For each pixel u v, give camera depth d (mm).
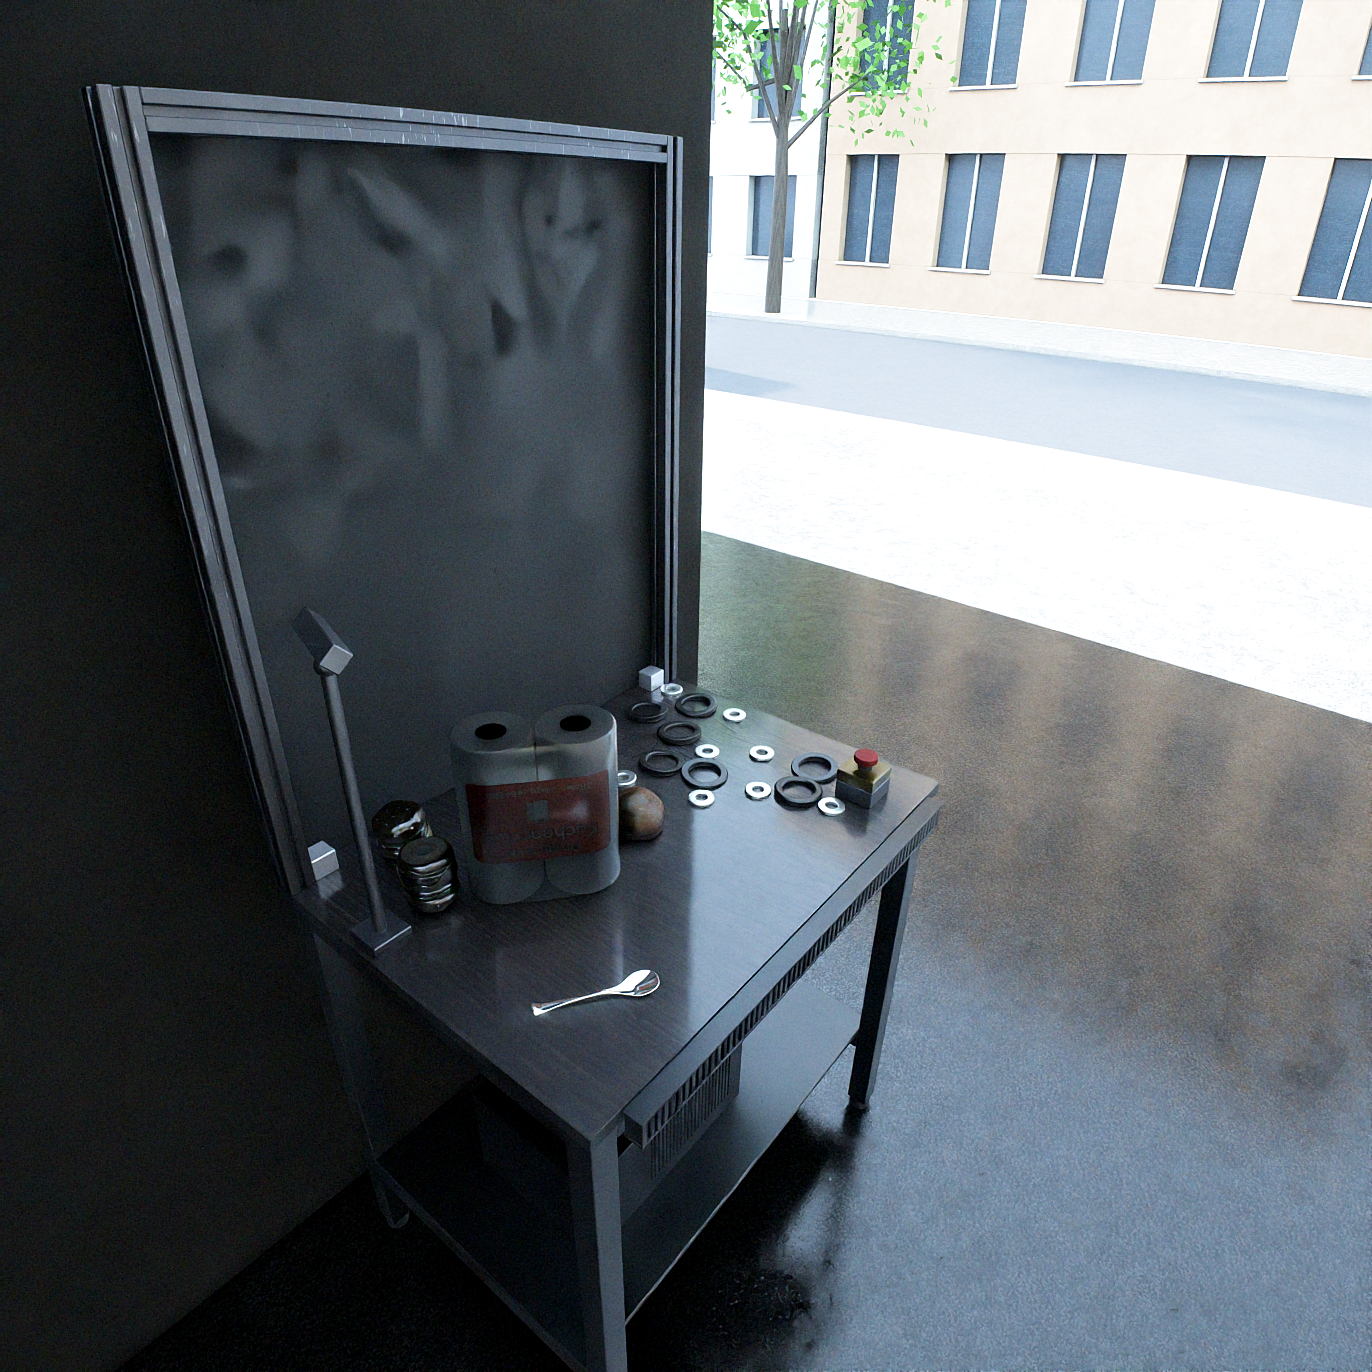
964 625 4232
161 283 888
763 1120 1644
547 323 1355
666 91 1490
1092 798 2989
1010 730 3377
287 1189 1617
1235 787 3058
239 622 1073
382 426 1186
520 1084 992
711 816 1444
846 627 4185
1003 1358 1489
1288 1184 1769
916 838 1434
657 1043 1047
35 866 1094
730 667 3798
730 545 5169
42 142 870
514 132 1160
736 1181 1536
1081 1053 2066
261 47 997
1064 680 3751
